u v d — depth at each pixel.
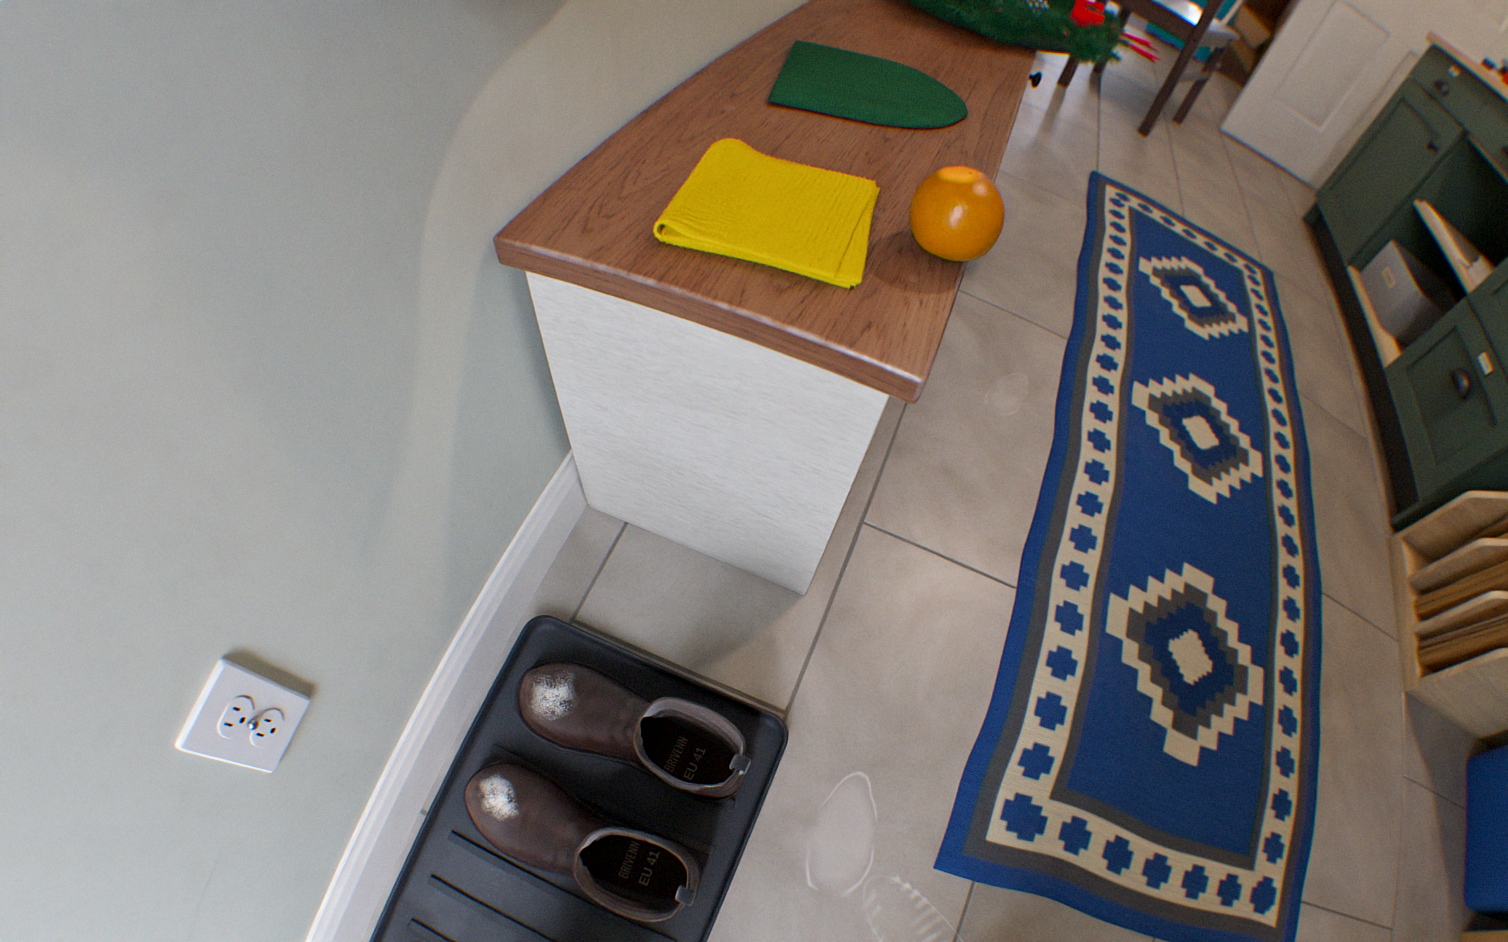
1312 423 1.181
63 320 0.154
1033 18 0.677
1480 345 0.854
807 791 0.738
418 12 0.245
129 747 0.257
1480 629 0.770
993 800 0.754
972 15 0.671
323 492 0.374
